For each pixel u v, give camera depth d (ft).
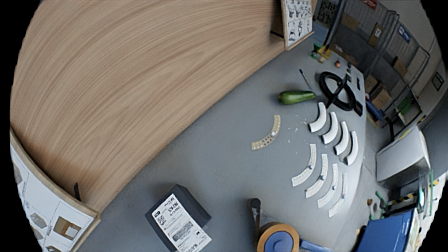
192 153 1.262
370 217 2.300
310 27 1.895
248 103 1.588
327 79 1.944
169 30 0.647
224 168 1.193
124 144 0.824
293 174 1.151
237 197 1.058
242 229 0.913
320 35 10.271
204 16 0.758
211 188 1.096
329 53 2.539
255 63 1.759
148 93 0.800
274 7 1.232
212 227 0.919
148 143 1.051
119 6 0.329
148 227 0.858
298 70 2.000
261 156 1.253
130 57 0.556
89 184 0.612
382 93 3.831
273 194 1.064
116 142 0.749
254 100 1.615
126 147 0.854
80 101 0.398
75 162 0.457
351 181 1.044
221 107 1.553
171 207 0.786
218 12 0.813
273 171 1.174
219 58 1.164
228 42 1.114
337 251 2.085
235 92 1.680
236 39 1.165
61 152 0.335
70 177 0.423
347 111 1.575
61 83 0.248
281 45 2.080
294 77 1.889
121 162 0.868
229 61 1.304
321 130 1.401
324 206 0.956
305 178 1.118
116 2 0.302
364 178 3.239
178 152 1.262
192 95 1.187
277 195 1.057
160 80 0.824
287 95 1.440
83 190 0.558
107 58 0.441
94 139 0.569
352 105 1.637
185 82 1.026
